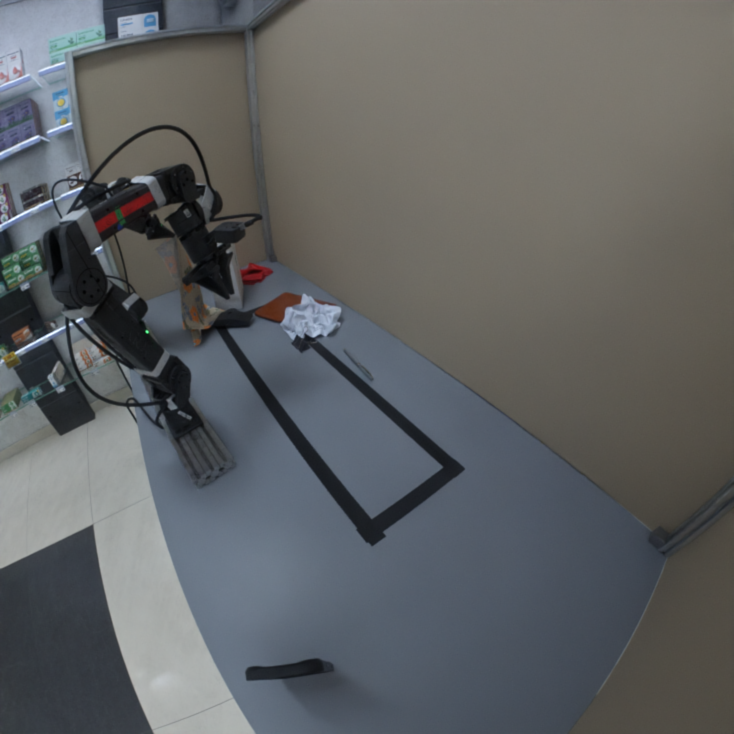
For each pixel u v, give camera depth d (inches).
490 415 26.75
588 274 16.22
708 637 5.71
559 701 10.04
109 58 22.11
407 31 16.39
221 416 27.09
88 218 11.88
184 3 31.81
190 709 26.62
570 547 17.25
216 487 21.70
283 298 42.06
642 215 11.90
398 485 21.97
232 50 31.38
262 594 16.16
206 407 27.92
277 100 34.18
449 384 29.88
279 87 32.45
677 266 11.32
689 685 4.67
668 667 6.62
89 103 24.58
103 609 35.38
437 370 31.46
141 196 15.21
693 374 12.30
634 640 11.05
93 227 12.52
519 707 10.37
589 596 14.47
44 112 29.90
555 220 16.51
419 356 33.21
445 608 15.42
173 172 16.67
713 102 5.48
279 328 37.78
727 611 5.67
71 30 22.62
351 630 14.71
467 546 18.26
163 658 31.76
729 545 8.48
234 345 35.33
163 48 25.71
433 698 11.55
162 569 42.76
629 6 5.52
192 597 15.56
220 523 19.57
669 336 13.07
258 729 10.12
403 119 21.77
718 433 11.41
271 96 34.81
